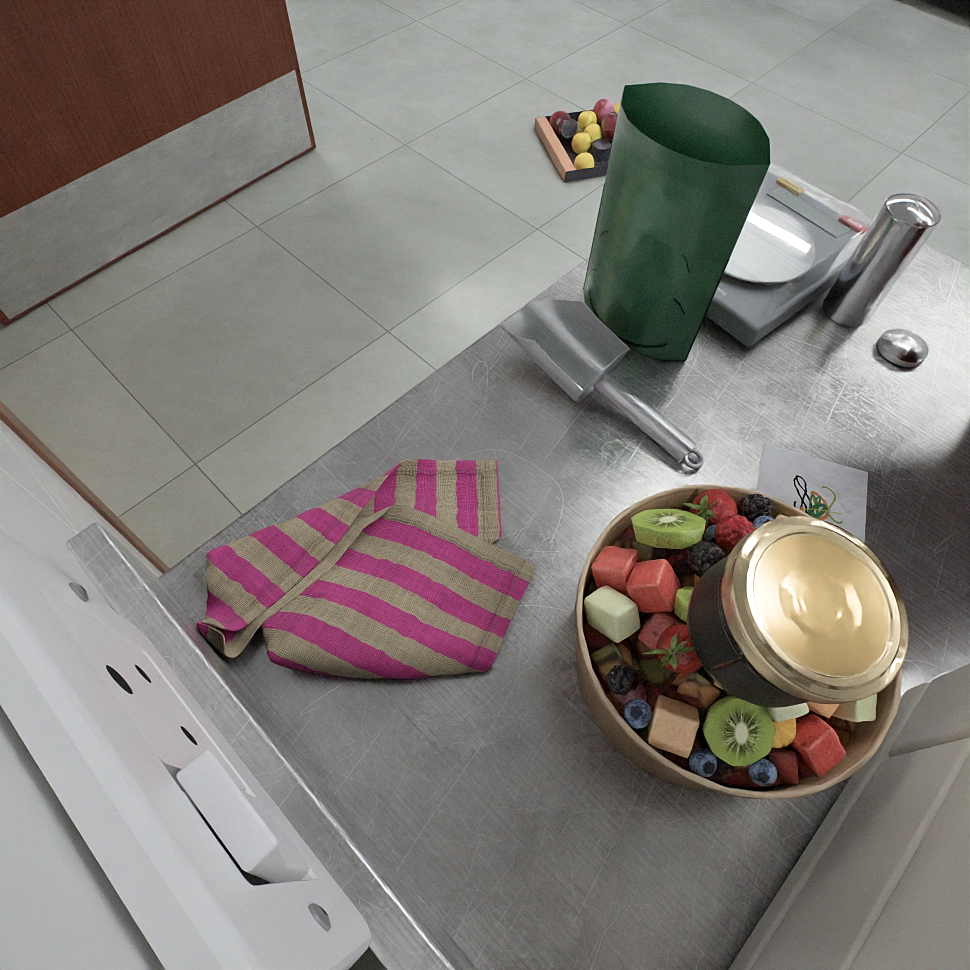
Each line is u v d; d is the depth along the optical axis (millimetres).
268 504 446
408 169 2097
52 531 441
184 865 84
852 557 257
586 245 1925
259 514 442
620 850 344
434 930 282
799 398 501
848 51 2534
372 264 1868
